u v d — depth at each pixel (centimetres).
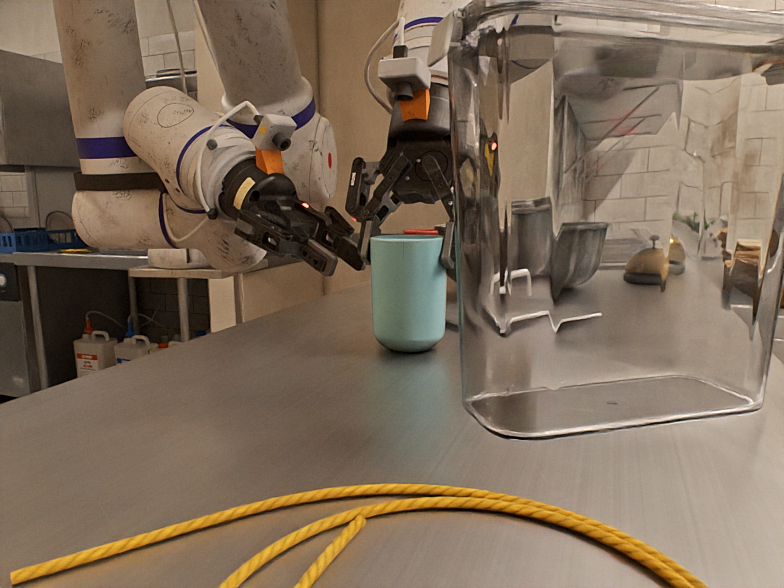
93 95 71.3
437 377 44.5
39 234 285.2
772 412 36.4
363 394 40.7
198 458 30.6
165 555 22.1
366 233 52.8
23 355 271.9
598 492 26.7
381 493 26.6
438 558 21.9
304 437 33.3
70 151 288.9
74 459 30.4
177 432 34.1
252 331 60.6
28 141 267.1
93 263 244.1
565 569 21.1
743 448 31.2
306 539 23.2
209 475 28.7
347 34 260.5
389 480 28.1
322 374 45.5
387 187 52.8
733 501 25.7
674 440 32.4
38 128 271.5
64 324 290.6
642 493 26.6
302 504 25.9
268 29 83.7
